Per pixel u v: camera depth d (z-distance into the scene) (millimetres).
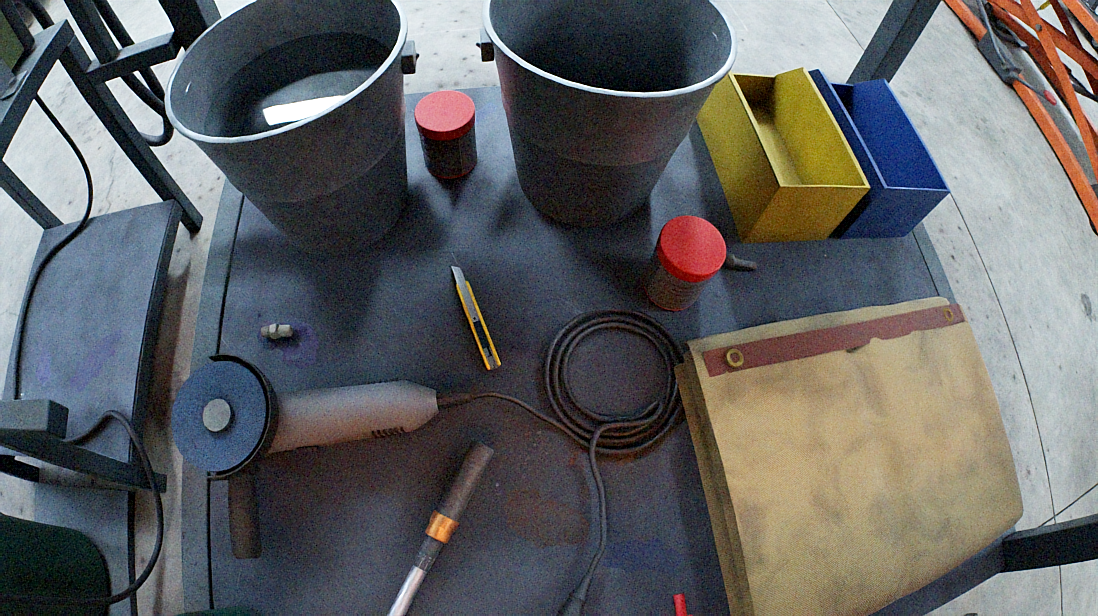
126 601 570
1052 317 882
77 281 698
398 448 540
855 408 504
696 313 622
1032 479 720
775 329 562
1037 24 1099
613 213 633
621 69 643
